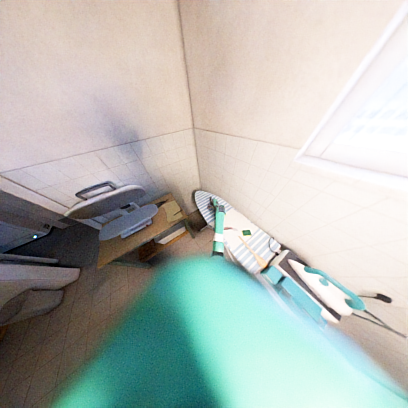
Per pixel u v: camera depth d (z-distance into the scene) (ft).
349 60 0.912
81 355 3.250
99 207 2.599
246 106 1.791
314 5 0.920
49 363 3.198
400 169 1.096
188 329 0.201
